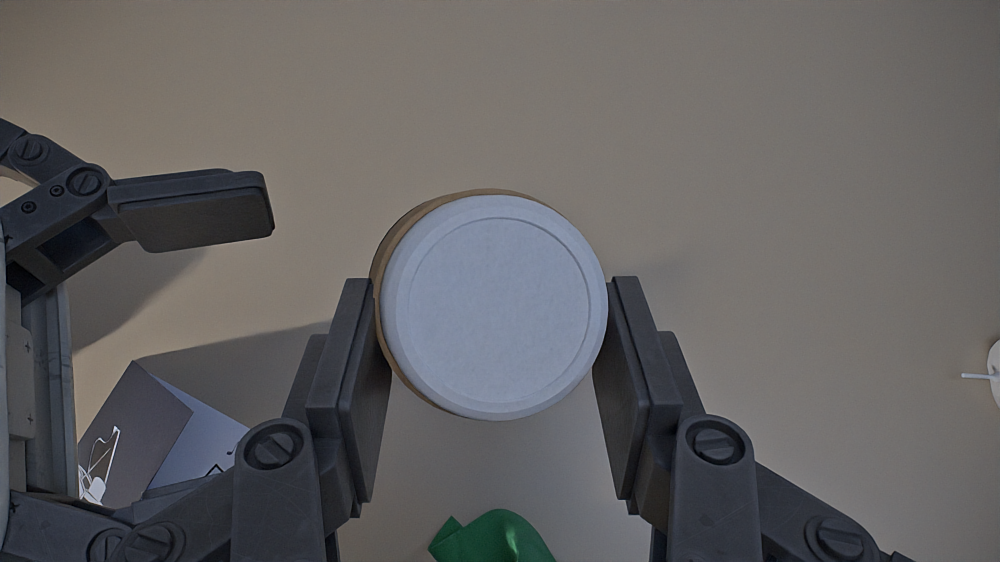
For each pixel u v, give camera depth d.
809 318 0.421
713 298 0.429
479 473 0.399
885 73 0.483
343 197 0.472
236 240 0.191
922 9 0.502
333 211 0.468
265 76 0.515
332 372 0.106
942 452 0.387
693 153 0.468
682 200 0.455
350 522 0.393
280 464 0.095
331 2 0.538
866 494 0.381
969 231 0.435
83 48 0.537
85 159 0.498
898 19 0.499
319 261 0.455
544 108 0.489
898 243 0.435
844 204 0.447
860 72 0.484
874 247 0.435
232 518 0.085
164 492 0.137
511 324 0.113
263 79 0.514
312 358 0.121
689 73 0.492
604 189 0.462
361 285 0.127
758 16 0.508
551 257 0.114
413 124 0.491
